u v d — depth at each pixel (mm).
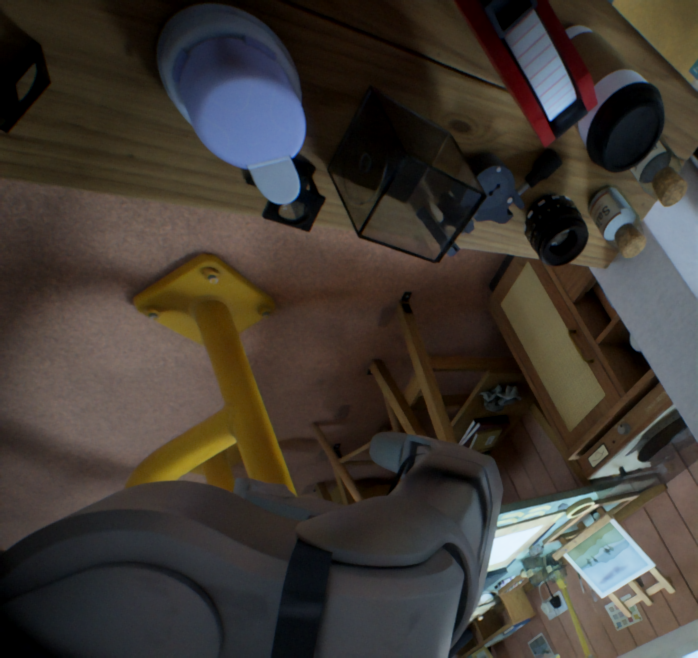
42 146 345
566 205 552
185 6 319
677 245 719
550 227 545
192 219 1189
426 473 216
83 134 349
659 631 2018
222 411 1249
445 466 223
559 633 2440
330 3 348
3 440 1471
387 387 1829
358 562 134
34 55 300
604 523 1751
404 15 373
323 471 2393
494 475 244
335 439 2213
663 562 1958
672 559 1929
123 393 1518
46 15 296
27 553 109
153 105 353
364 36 373
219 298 1353
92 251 1153
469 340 2041
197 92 316
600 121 400
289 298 1494
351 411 2093
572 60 325
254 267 1361
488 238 587
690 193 878
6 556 109
